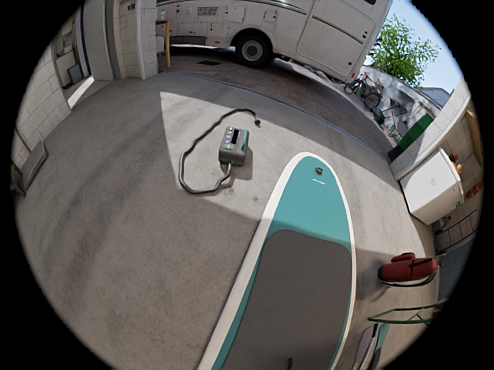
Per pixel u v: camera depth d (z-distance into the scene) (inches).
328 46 59.31
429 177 30.50
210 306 15.39
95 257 13.22
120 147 27.54
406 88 87.54
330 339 11.68
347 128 66.03
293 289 18.12
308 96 79.43
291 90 77.26
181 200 24.62
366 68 180.74
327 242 24.30
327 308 16.08
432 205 27.84
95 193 19.52
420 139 36.52
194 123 38.07
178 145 32.06
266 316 14.87
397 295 16.91
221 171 30.48
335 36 51.94
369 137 72.08
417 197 35.85
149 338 8.70
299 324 14.19
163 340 9.39
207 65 78.34
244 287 17.62
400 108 98.51
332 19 43.41
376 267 22.94
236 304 15.75
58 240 9.92
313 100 77.08
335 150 47.35
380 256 24.99
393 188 46.04
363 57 53.48
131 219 19.80
